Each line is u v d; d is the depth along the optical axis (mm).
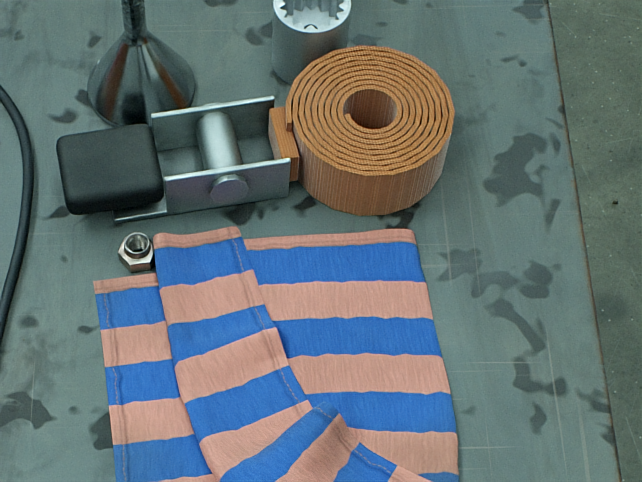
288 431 650
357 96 723
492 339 693
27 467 666
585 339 693
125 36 723
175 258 707
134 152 710
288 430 651
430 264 714
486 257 715
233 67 773
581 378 683
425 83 720
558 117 754
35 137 754
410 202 725
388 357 687
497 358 689
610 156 1666
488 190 734
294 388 679
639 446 1495
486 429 671
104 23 789
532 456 665
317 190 724
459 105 759
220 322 696
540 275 710
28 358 693
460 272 711
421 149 701
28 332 700
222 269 710
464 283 708
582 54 1736
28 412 679
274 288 706
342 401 676
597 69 1725
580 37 1748
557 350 690
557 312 700
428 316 698
